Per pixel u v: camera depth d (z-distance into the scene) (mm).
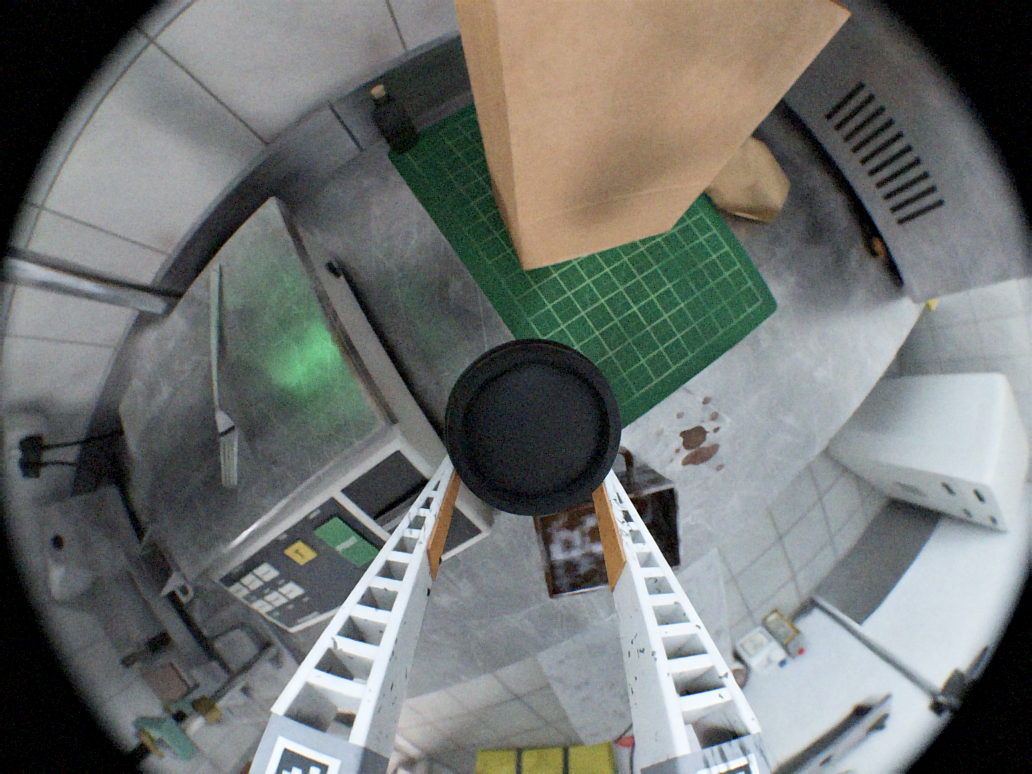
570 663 482
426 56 256
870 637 701
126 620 255
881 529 1085
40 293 104
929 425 628
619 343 338
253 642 333
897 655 518
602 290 338
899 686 425
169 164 174
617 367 339
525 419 109
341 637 56
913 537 859
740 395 337
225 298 221
